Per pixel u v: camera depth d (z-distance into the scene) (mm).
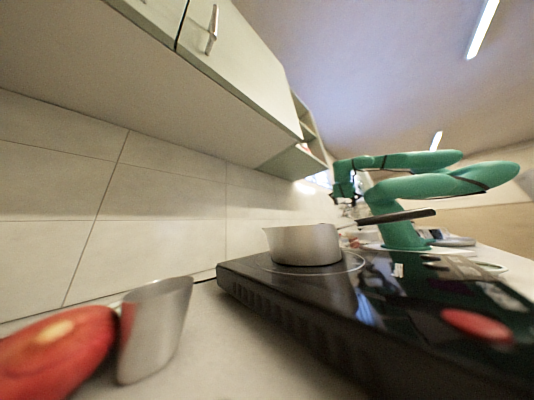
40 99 279
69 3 169
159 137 411
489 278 130
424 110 1373
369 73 993
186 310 133
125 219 301
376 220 240
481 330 70
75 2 168
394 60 923
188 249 363
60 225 242
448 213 2558
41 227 229
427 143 1995
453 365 60
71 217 253
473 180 397
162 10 211
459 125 1641
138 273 286
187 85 272
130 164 342
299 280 156
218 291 239
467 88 1165
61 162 268
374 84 1076
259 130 410
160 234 334
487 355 60
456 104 1326
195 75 255
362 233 710
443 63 961
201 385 94
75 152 285
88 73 241
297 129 465
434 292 112
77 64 228
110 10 176
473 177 400
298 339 112
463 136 1879
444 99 1260
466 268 157
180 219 375
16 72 233
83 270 242
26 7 170
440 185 371
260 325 148
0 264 197
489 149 2319
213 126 382
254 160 588
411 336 72
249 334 137
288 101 509
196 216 407
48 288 215
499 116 1534
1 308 188
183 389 92
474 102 1317
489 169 384
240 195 553
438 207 2660
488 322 74
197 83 269
